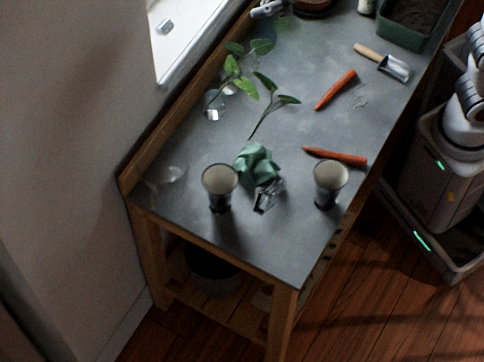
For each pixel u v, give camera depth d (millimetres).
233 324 2514
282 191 2019
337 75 2226
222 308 2540
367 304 2799
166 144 2113
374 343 2728
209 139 2121
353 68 2239
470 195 2509
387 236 2929
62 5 1410
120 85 1793
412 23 2242
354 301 2805
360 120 2153
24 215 1657
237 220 2005
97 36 1587
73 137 1701
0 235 1598
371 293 2819
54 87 1526
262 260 1952
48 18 1389
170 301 2764
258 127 2140
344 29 2309
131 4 1653
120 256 2326
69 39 1492
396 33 2232
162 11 2094
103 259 2209
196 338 2737
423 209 2655
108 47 1653
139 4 1687
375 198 3006
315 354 2710
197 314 2780
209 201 1961
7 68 1345
